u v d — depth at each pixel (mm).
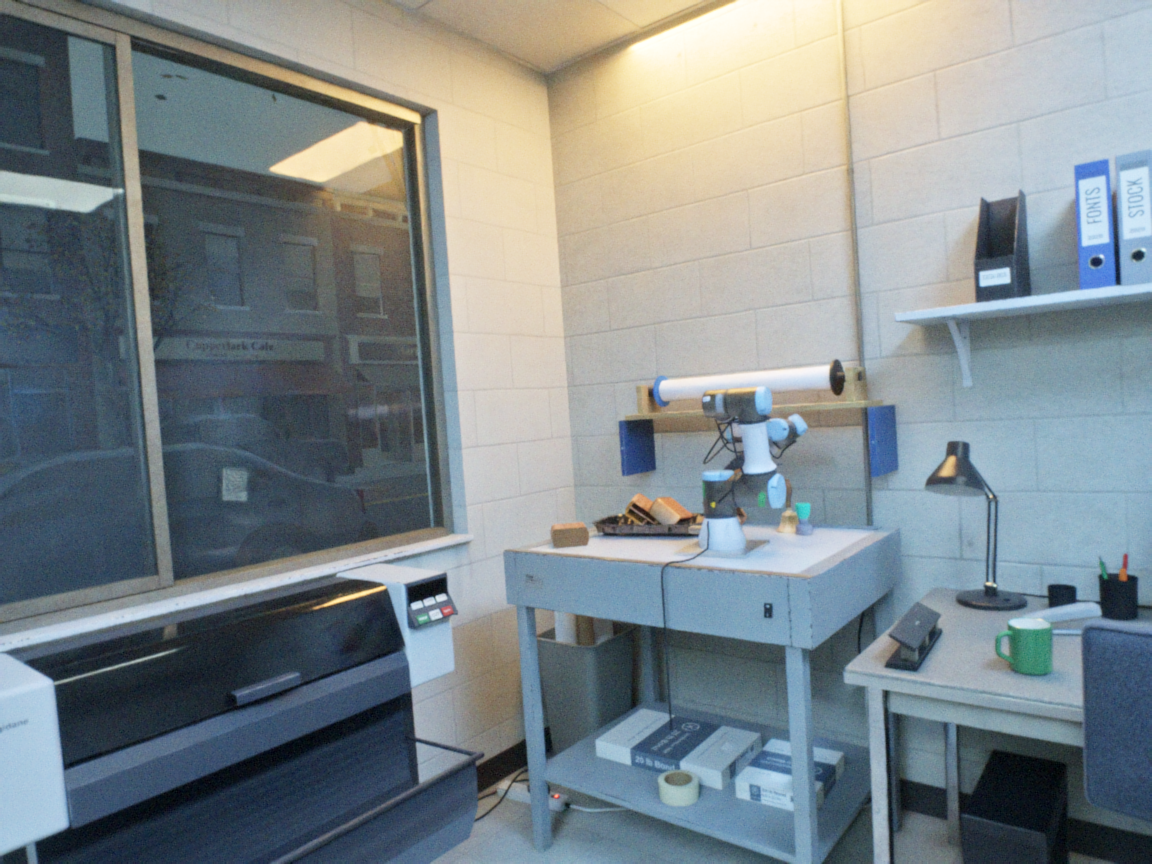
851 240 2323
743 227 2547
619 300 2891
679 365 2745
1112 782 1207
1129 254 1675
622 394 2914
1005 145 2040
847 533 2169
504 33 2692
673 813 1982
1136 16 1834
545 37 2742
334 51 2268
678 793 2015
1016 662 1492
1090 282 1732
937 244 2169
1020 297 1873
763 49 2455
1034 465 2054
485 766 2663
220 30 1992
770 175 2473
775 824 1895
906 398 2255
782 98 2427
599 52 2865
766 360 2530
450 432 2661
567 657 2684
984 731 2070
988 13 2039
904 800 2336
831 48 2316
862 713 2407
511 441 2822
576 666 2663
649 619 1933
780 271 2476
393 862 1599
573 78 2952
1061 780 1774
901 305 2245
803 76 2378
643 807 2027
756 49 2470
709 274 2641
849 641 2418
